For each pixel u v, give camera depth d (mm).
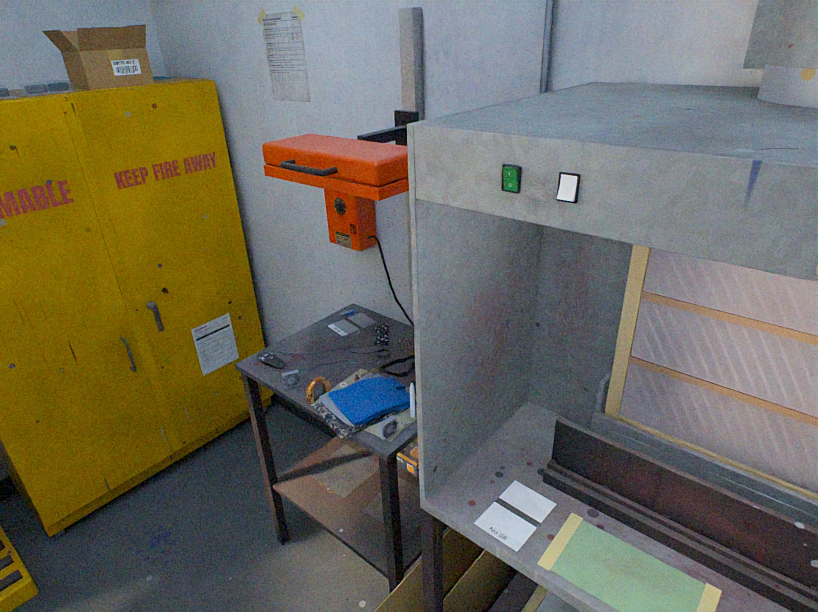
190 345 2346
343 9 1612
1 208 1691
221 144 2193
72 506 2143
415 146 786
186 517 2264
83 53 1794
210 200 2225
